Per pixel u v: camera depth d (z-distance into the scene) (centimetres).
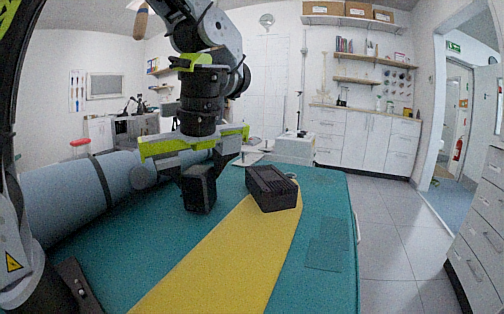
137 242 20.8
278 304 15.1
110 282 12.9
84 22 139.7
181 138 23.8
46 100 140.0
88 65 209.6
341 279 17.9
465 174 187.2
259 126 301.5
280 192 31.6
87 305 7.7
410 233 109.7
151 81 354.9
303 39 236.0
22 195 5.1
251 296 15.8
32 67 85.4
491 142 43.7
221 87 25.5
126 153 29.2
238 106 304.2
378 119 200.6
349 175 232.6
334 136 225.8
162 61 303.0
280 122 288.3
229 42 20.9
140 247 20.0
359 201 163.8
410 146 193.9
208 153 54.7
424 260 80.3
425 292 57.5
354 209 149.9
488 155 46.9
